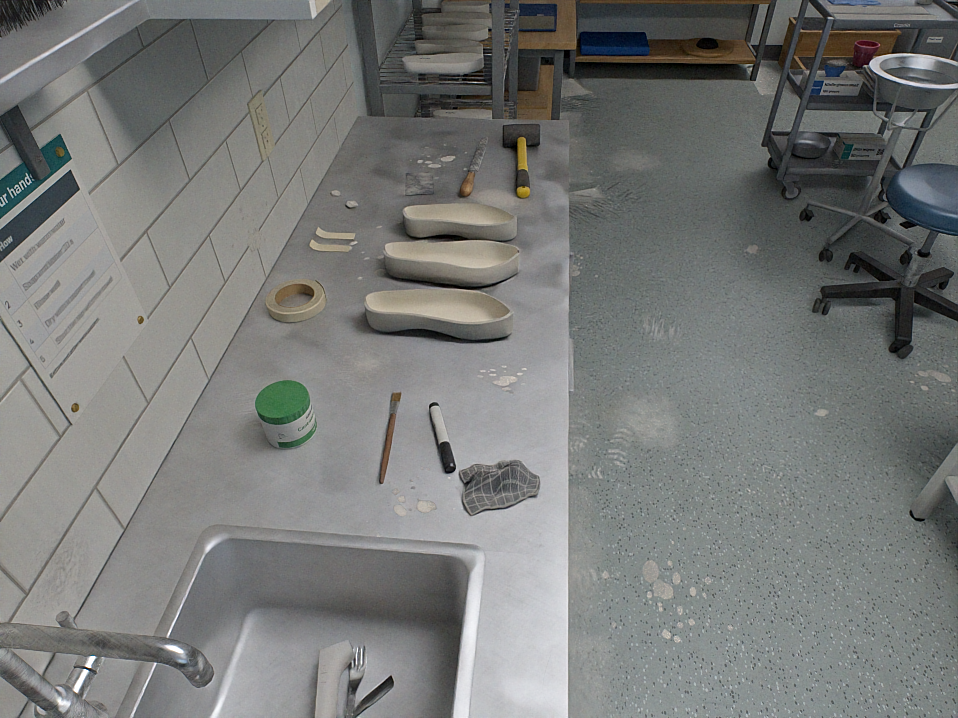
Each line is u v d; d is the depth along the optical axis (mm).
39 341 747
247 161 1249
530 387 1119
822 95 3045
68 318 791
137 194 918
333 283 1349
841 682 1618
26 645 563
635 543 1911
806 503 1997
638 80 4503
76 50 577
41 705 671
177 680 842
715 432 2209
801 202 3281
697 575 1833
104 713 747
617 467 2112
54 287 766
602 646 1696
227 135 1166
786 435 2192
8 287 699
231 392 1126
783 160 3142
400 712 934
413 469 998
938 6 2870
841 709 1573
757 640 1698
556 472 987
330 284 1347
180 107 1013
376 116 2100
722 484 2055
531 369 1151
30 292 730
